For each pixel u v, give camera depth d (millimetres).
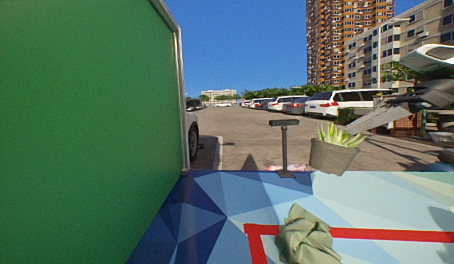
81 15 229
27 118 161
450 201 441
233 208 441
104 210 253
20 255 150
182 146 680
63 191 192
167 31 589
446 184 527
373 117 270
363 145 2753
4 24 147
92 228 230
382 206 430
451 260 283
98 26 260
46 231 173
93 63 246
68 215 197
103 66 266
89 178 229
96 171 242
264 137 3629
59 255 184
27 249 156
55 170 185
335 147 281
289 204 451
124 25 330
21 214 153
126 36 335
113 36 295
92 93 242
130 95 338
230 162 2161
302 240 309
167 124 543
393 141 2945
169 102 573
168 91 568
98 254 238
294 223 337
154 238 350
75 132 211
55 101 188
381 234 341
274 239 337
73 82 212
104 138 261
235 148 2822
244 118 8214
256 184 566
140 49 389
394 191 497
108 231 259
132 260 301
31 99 165
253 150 2669
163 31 549
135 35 370
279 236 319
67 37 207
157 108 469
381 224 368
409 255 294
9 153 146
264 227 370
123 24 327
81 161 218
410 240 324
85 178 223
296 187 538
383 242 322
